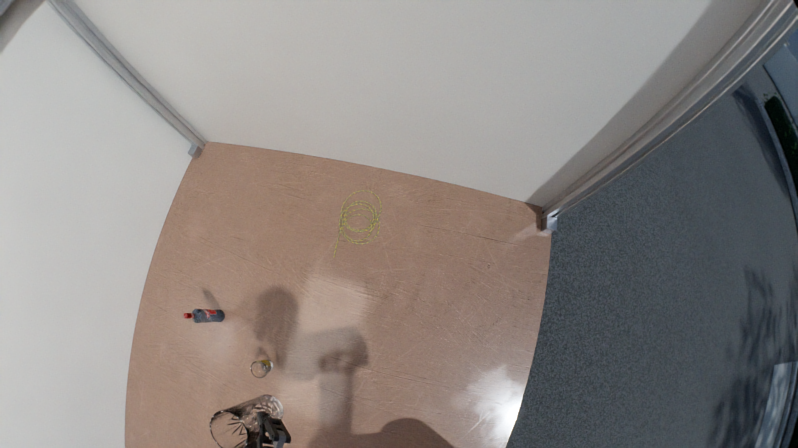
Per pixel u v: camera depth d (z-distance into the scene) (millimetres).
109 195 552
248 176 825
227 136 818
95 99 419
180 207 815
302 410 613
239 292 717
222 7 318
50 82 268
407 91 464
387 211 759
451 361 632
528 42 287
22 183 265
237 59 450
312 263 730
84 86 370
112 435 504
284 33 375
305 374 643
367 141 672
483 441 557
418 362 638
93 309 519
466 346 641
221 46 414
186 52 430
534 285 671
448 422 583
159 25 345
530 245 704
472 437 563
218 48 419
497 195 753
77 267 462
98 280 541
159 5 295
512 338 636
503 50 317
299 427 598
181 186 841
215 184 828
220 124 742
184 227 791
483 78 381
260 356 661
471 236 724
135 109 564
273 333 679
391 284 701
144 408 606
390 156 717
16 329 242
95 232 520
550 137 454
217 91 570
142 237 712
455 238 725
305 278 719
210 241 769
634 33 192
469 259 706
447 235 729
